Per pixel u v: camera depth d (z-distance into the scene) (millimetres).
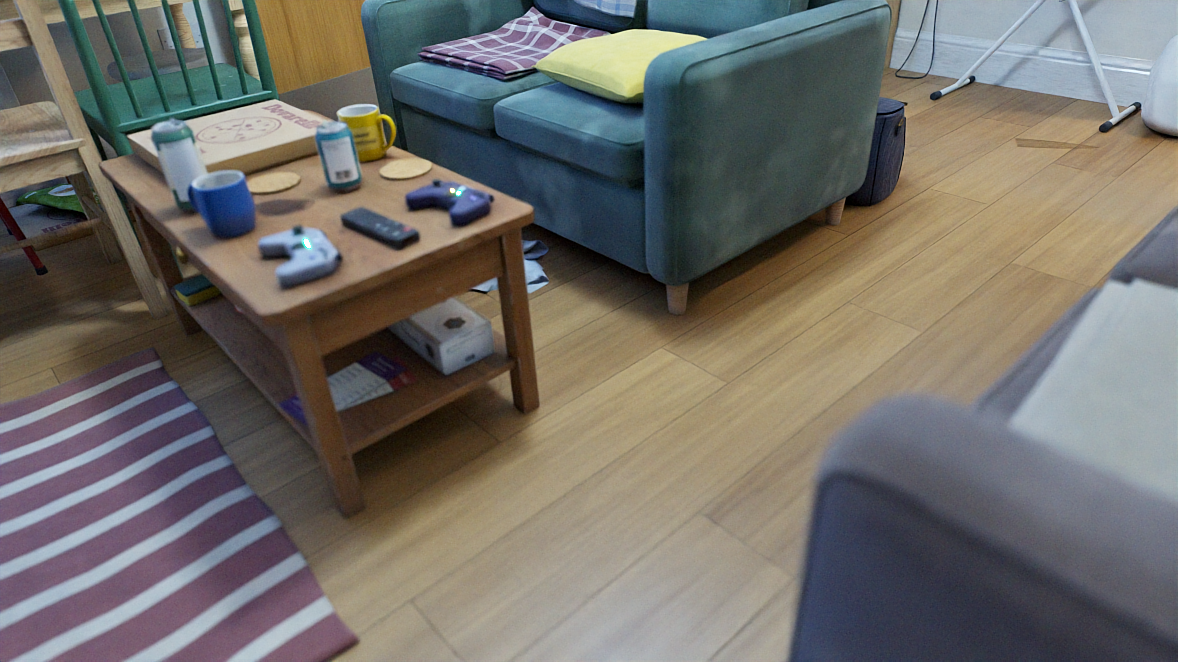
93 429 1516
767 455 1367
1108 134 2636
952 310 1741
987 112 2895
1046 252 1949
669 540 1213
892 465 501
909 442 509
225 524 1276
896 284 1851
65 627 1123
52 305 1969
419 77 2121
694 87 1444
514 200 1314
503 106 1858
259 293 1077
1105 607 414
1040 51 3018
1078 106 2902
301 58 2853
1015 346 1611
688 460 1366
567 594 1136
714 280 1911
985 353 1595
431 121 2197
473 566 1188
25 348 1798
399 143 2380
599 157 1647
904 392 1499
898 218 2158
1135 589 410
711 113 1500
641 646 1057
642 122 1653
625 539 1219
